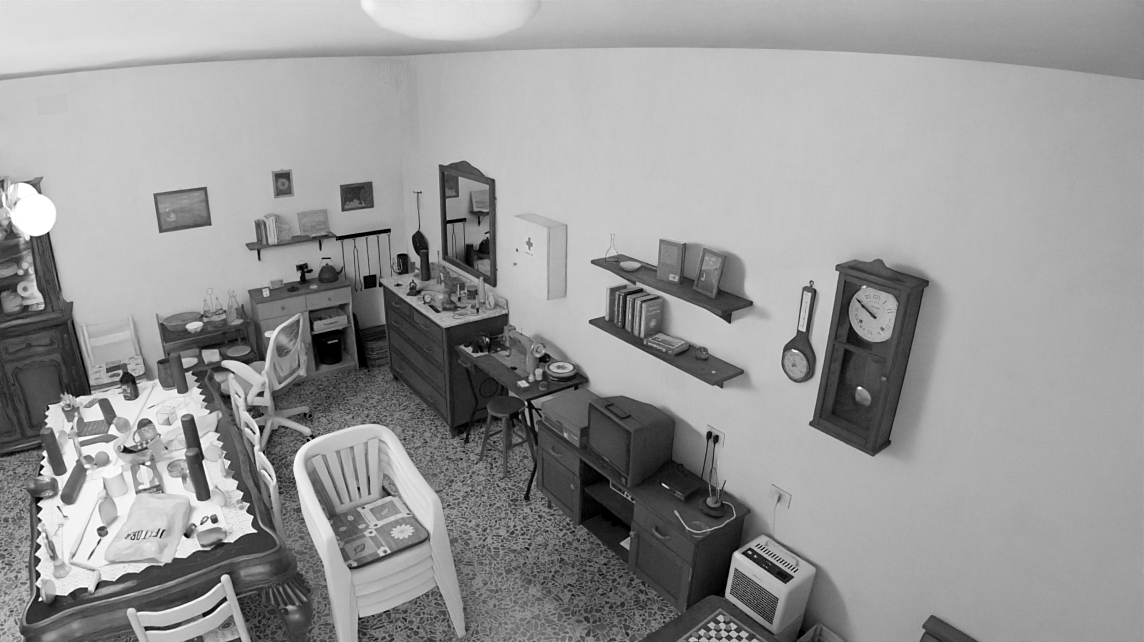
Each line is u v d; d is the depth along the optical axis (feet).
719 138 9.187
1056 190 5.704
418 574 8.931
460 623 9.617
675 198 10.150
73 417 10.221
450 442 15.146
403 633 9.715
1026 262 6.098
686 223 10.066
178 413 10.851
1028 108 5.760
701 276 9.570
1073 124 5.429
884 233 7.412
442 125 16.197
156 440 9.173
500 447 15.016
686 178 9.873
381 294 19.629
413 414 16.313
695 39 7.027
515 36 7.559
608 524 11.773
